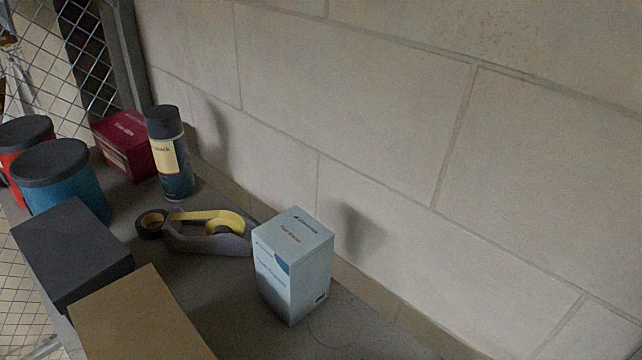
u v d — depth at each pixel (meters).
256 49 0.574
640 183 0.286
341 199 0.588
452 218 0.450
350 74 0.465
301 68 0.522
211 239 0.581
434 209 0.464
